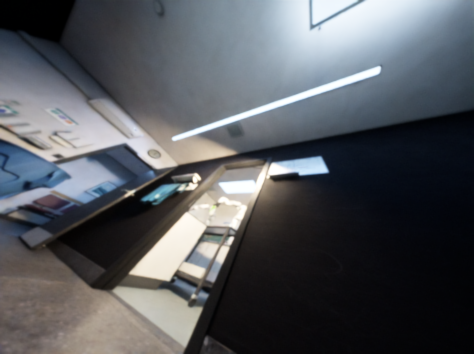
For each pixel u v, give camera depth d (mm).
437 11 1036
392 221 631
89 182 3767
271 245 705
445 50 1162
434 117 1512
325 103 1686
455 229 532
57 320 449
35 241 1268
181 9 1376
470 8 995
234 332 458
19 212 2803
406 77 1342
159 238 1170
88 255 1115
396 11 1080
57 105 1875
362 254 549
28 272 728
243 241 780
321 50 1348
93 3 1516
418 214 625
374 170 1000
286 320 447
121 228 1365
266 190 1195
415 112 1531
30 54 1725
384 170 967
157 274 1229
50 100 1826
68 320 466
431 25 1088
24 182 1090
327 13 1024
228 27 1390
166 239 1343
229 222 3981
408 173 872
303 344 393
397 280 453
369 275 486
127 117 2638
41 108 1753
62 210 3241
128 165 4424
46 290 609
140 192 2335
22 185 1092
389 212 675
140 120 2723
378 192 807
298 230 737
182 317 807
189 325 732
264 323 456
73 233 1612
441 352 323
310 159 1479
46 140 1760
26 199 2889
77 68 2093
